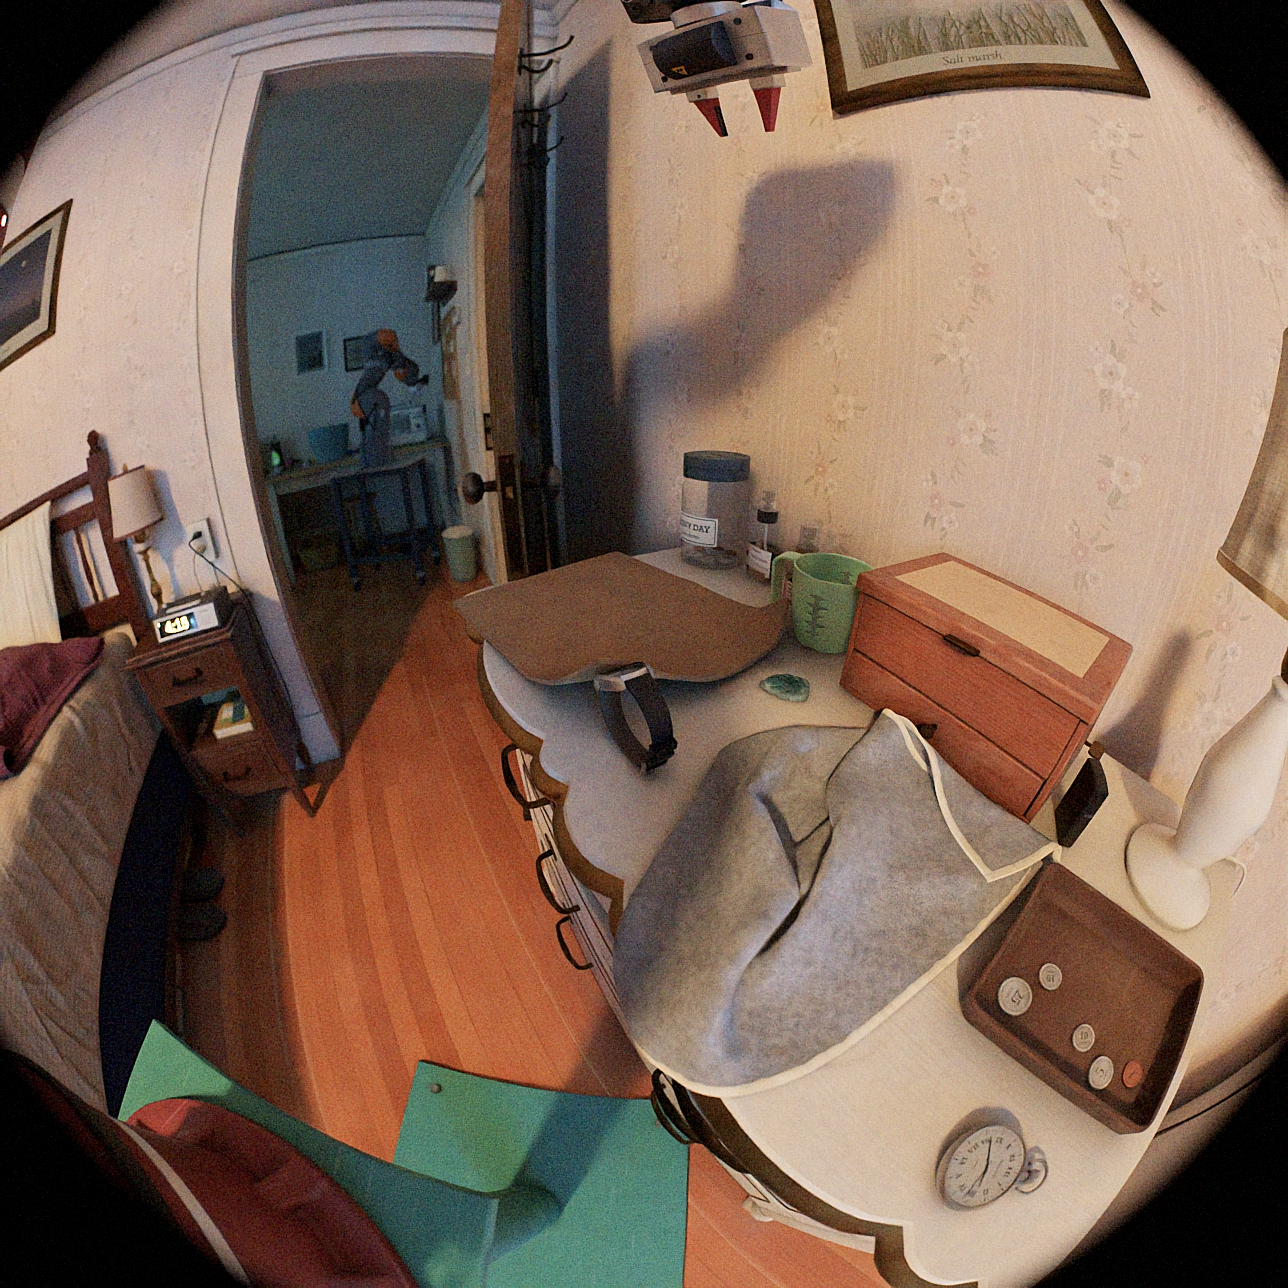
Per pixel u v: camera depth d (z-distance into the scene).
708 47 0.162
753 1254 0.236
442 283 2.051
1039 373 0.313
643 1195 0.369
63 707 0.429
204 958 0.608
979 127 0.223
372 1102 0.466
